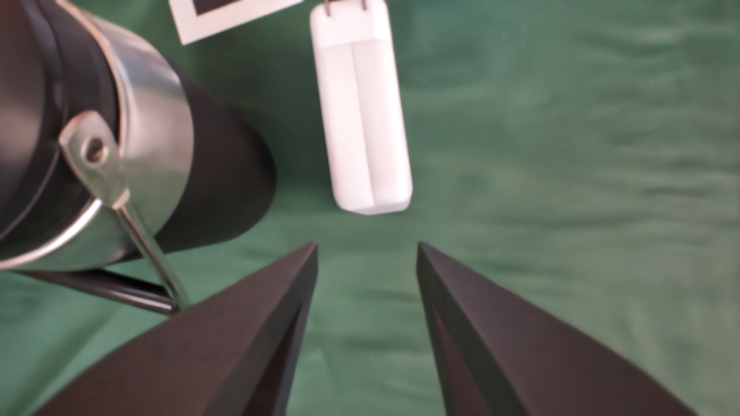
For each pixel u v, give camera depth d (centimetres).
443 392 9.7
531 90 24.5
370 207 16.3
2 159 8.5
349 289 25.0
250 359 7.0
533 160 24.3
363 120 15.5
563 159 24.2
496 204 24.4
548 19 24.5
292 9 25.8
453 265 10.0
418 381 24.5
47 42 9.1
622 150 24.0
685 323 23.4
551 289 24.0
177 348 6.6
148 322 25.9
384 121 15.4
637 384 5.9
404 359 24.6
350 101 15.6
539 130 24.4
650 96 23.9
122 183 11.0
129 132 11.2
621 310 23.7
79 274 15.6
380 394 24.6
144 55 12.8
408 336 24.6
